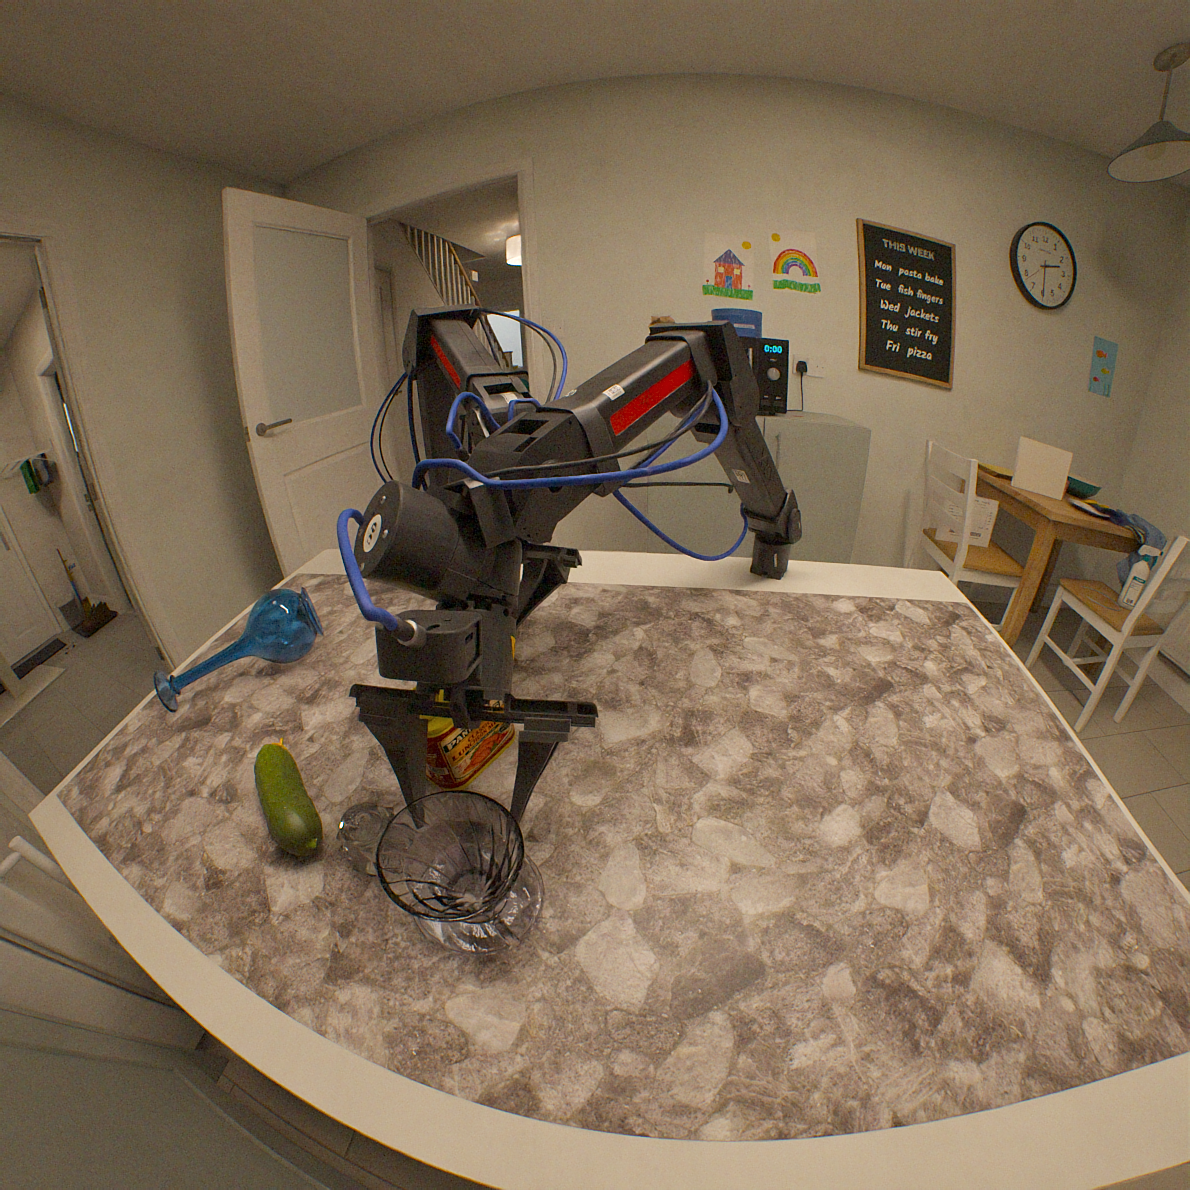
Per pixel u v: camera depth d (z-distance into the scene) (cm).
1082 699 106.2
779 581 65.9
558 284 153.5
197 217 92.1
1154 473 98.2
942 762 32.3
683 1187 8.8
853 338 140.7
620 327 159.7
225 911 21.2
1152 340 80.5
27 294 85.9
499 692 25.7
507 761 38.4
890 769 33.1
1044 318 102.3
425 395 59.2
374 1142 31.9
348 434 173.2
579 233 140.0
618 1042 17.1
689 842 30.3
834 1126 10.0
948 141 76.7
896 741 35.9
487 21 59.0
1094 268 78.9
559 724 26.7
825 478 136.7
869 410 154.5
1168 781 60.8
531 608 42.8
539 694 46.4
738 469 50.5
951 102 65.1
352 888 26.0
